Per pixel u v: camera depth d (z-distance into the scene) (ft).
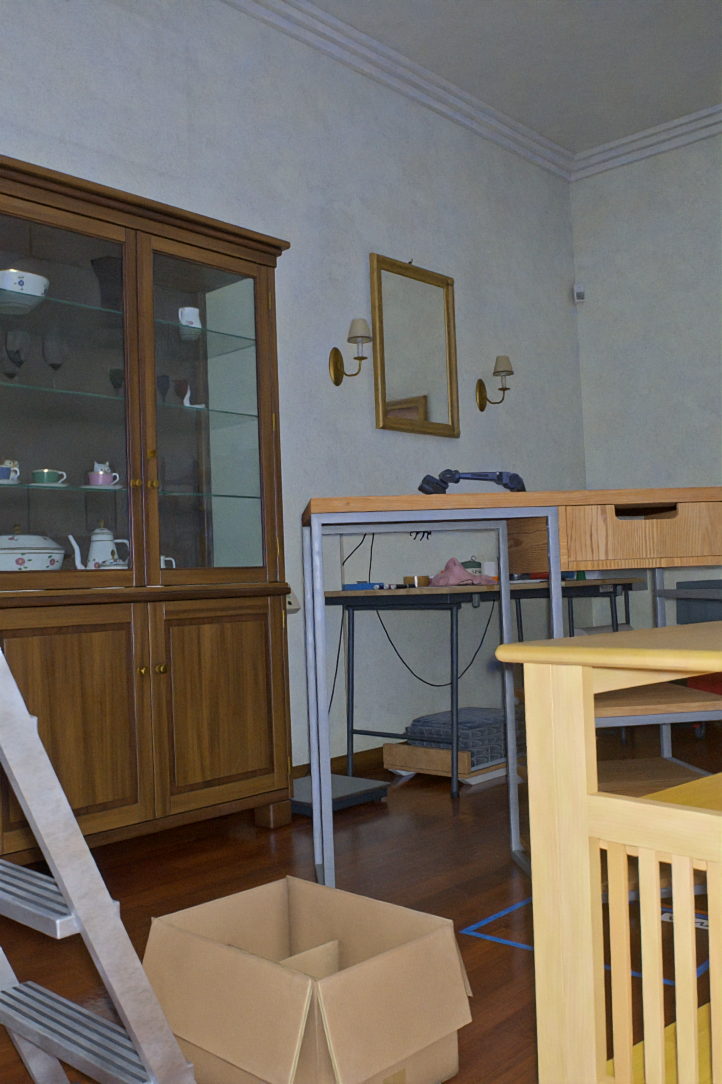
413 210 14.908
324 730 7.161
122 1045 3.897
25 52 10.121
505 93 15.701
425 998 4.700
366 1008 4.441
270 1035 4.351
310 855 9.250
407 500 7.302
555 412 17.651
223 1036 4.545
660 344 17.311
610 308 17.983
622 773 8.408
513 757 8.881
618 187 17.859
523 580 12.832
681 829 3.195
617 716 7.408
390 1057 4.443
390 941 5.290
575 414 18.181
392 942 5.280
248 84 12.494
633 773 8.386
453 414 15.249
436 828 10.084
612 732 15.377
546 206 17.869
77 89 10.580
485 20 13.550
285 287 12.792
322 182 13.431
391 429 14.107
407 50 14.289
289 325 12.808
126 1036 3.979
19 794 3.251
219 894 8.146
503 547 8.958
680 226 17.042
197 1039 4.653
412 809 10.979
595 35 14.010
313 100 13.388
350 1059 4.289
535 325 17.323
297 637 12.600
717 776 4.364
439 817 10.552
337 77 13.786
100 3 10.853
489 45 14.219
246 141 12.416
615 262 17.909
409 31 13.775
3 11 9.946
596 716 7.376
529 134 16.982
